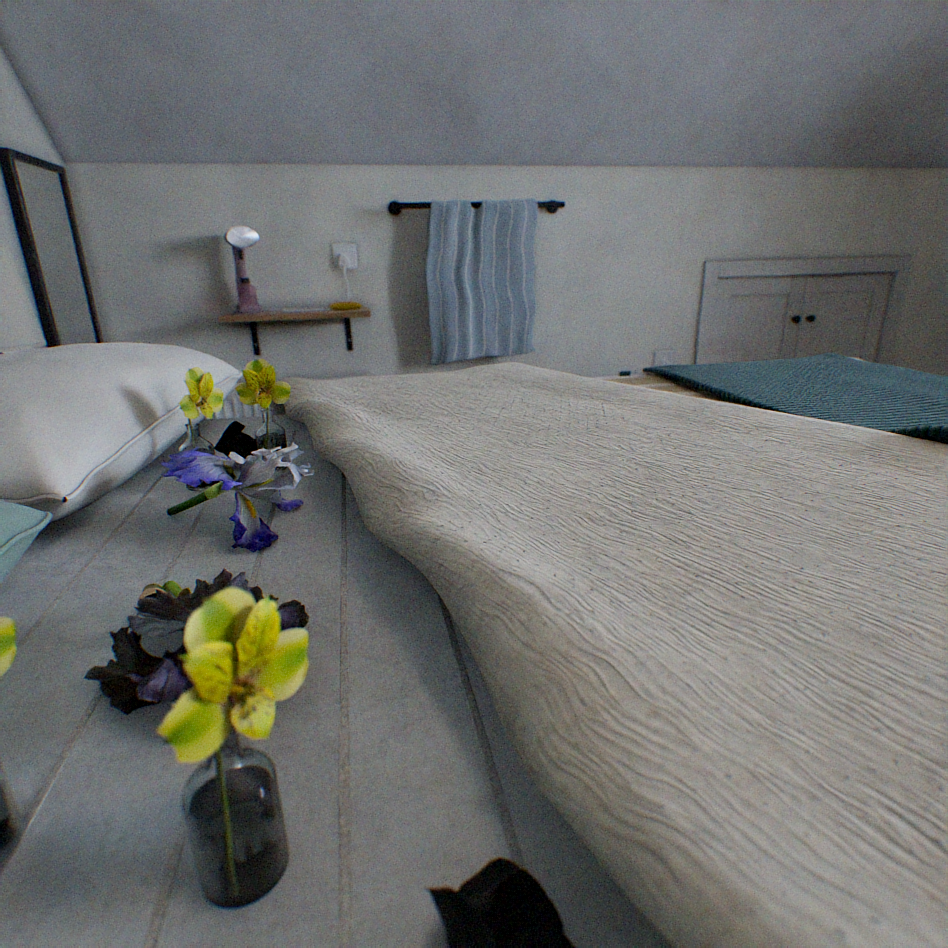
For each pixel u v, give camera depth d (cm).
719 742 28.5
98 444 65.2
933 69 210.9
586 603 38.3
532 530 51.6
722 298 252.8
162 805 33.3
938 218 260.7
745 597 40.9
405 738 37.5
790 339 265.7
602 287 240.5
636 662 33.3
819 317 265.9
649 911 22.0
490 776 34.6
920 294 271.2
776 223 246.6
